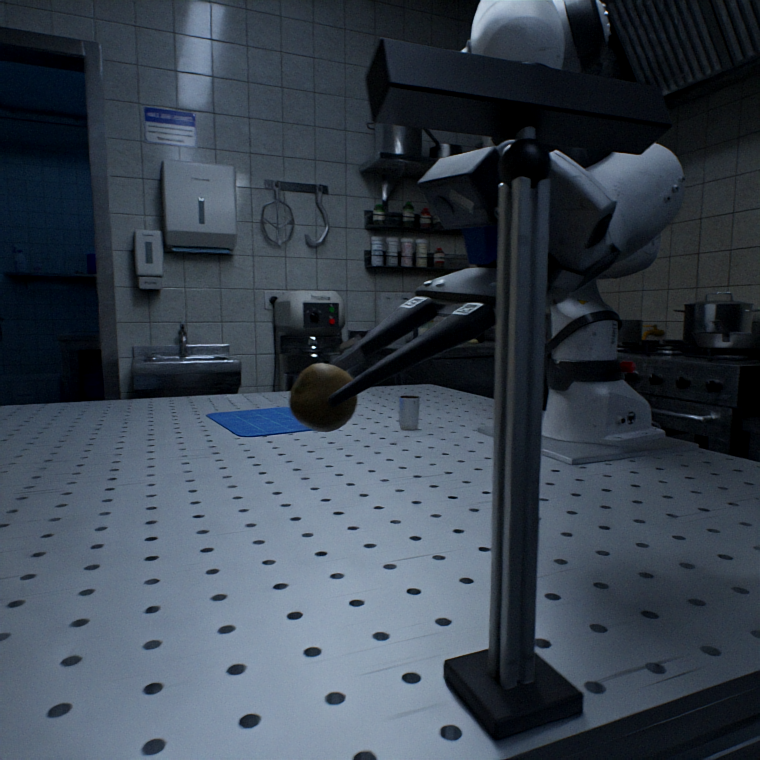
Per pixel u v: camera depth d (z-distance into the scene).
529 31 0.631
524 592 0.326
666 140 2.629
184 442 1.022
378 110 0.271
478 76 0.276
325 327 2.292
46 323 5.715
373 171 2.691
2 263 5.519
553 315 1.009
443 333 0.393
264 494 0.722
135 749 0.296
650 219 0.481
